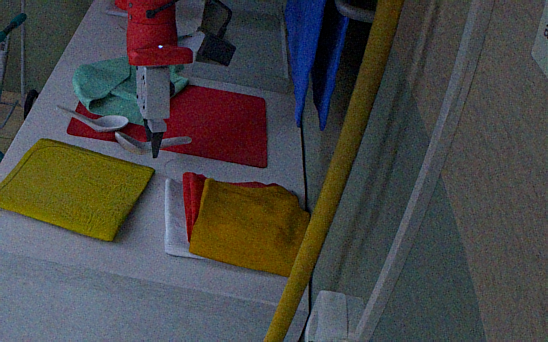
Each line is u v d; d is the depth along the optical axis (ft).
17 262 3.274
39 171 3.670
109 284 3.193
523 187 1.091
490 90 1.295
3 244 3.295
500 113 1.232
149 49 3.104
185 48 3.096
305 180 3.776
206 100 4.326
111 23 5.241
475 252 1.294
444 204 1.534
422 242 1.664
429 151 1.599
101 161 3.742
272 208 3.360
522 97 1.122
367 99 1.951
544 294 0.950
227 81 4.529
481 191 1.304
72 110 3.915
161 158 3.837
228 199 3.414
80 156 3.774
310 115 3.916
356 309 2.131
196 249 3.171
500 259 1.159
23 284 3.352
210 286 3.079
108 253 3.247
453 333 1.341
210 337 3.216
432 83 1.724
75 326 3.429
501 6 1.236
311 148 3.726
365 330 1.975
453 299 1.379
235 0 5.526
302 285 2.463
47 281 3.294
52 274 3.257
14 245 3.290
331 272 2.729
